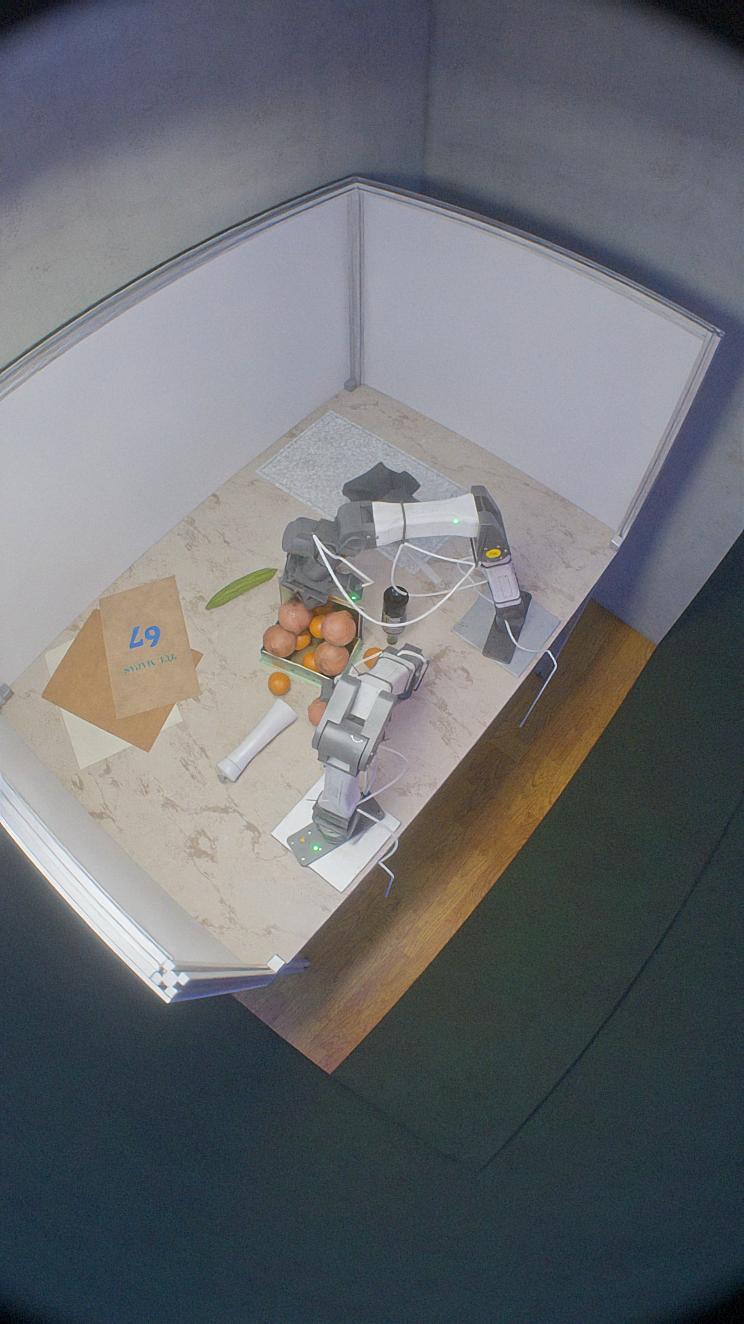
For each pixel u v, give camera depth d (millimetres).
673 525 1977
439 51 1109
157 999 1989
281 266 1343
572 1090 1834
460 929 2051
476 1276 1511
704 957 2009
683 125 931
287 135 1100
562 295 1226
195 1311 1421
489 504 1169
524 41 960
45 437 1153
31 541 1296
